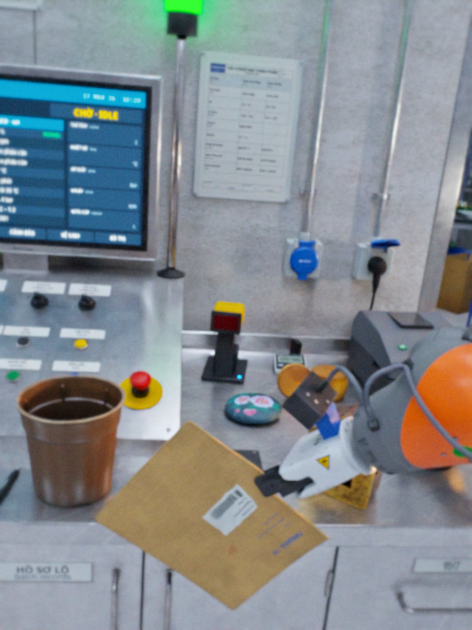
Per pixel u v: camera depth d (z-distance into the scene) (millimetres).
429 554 1014
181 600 1000
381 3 1367
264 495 870
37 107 1273
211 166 1447
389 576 1022
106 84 1271
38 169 1314
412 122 1459
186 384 1381
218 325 1339
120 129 1301
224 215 1493
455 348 684
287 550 920
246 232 1512
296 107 1421
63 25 1327
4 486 954
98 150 1312
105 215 1358
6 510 914
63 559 954
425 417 665
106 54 1353
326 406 771
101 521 897
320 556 995
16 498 943
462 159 1497
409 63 1414
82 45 1343
